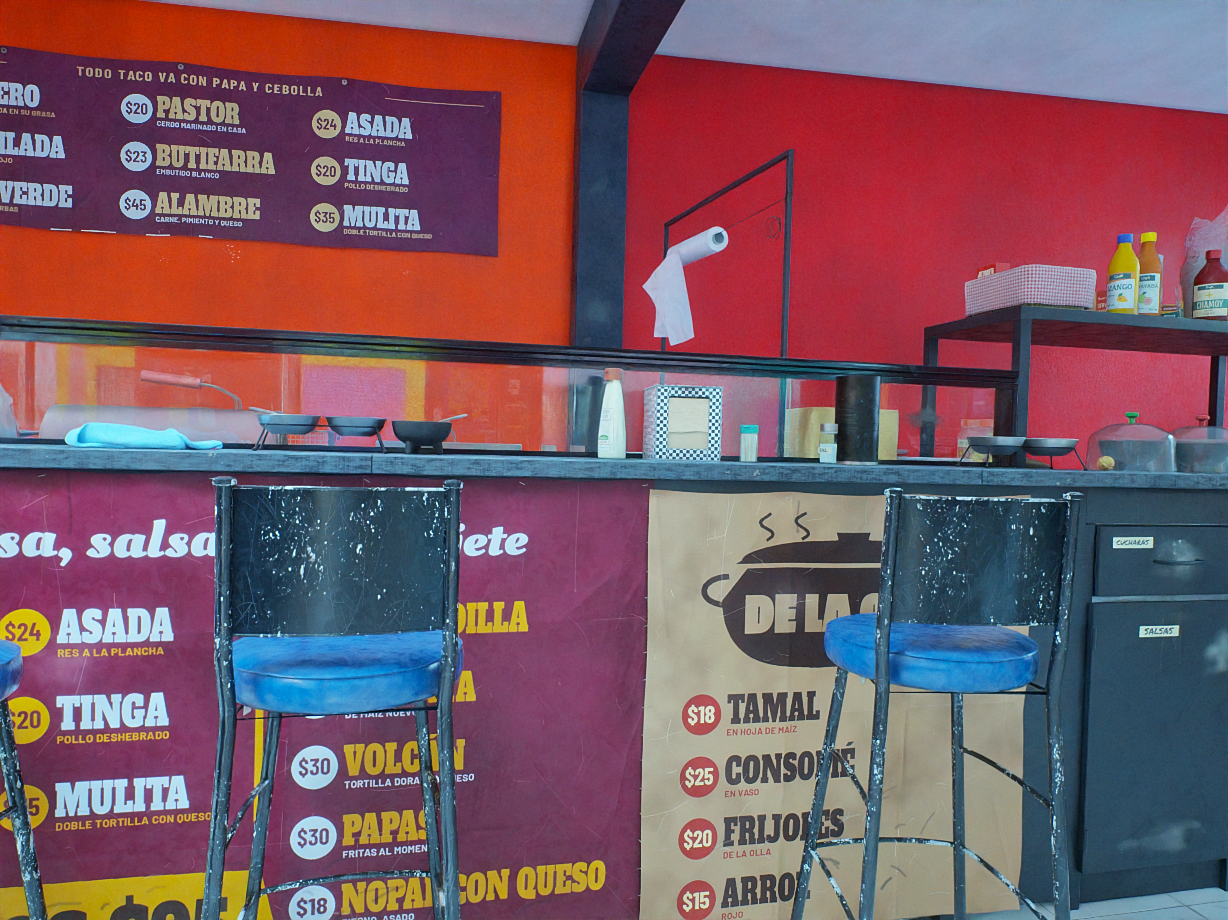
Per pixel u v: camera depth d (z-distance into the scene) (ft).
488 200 11.021
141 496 4.643
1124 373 12.629
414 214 10.876
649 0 8.558
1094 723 6.165
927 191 12.031
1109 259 12.530
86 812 4.630
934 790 5.891
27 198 10.141
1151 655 6.259
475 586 5.086
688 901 5.479
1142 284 7.630
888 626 4.278
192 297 10.499
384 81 10.788
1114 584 6.179
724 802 5.515
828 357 11.868
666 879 5.439
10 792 4.111
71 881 4.621
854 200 11.858
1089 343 8.283
